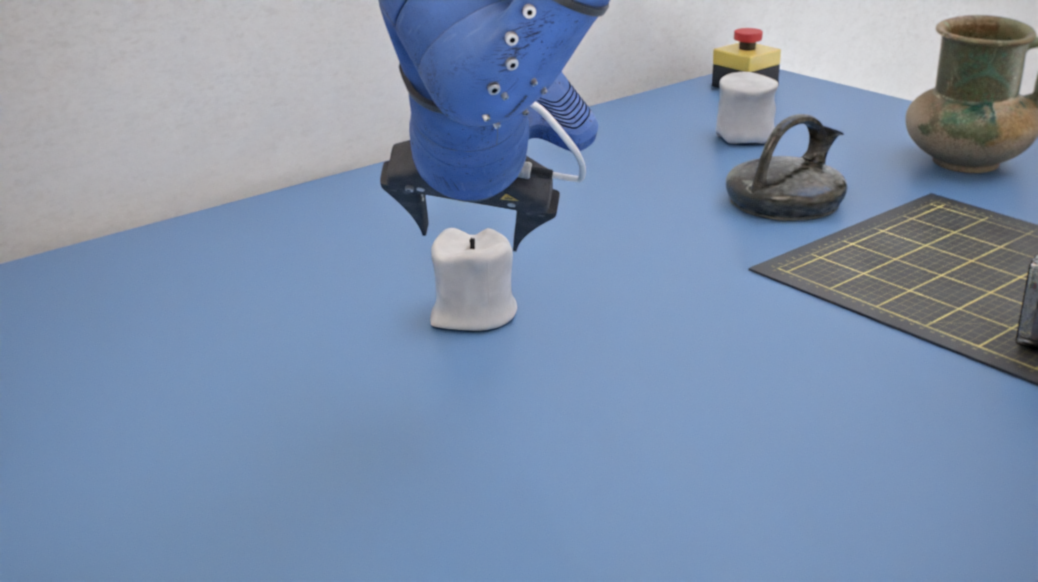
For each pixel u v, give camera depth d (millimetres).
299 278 1156
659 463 854
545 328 1048
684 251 1191
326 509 814
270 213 1312
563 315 1070
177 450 885
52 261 1208
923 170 1382
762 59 1666
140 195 1321
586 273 1149
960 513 792
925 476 831
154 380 981
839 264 1146
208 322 1075
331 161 1463
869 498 809
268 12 1345
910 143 1469
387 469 856
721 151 1460
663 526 787
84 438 903
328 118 1440
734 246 1199
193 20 1293
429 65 584
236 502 824
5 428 919
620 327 1046
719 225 1249
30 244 1261
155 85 1290
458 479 842
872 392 935
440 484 837
